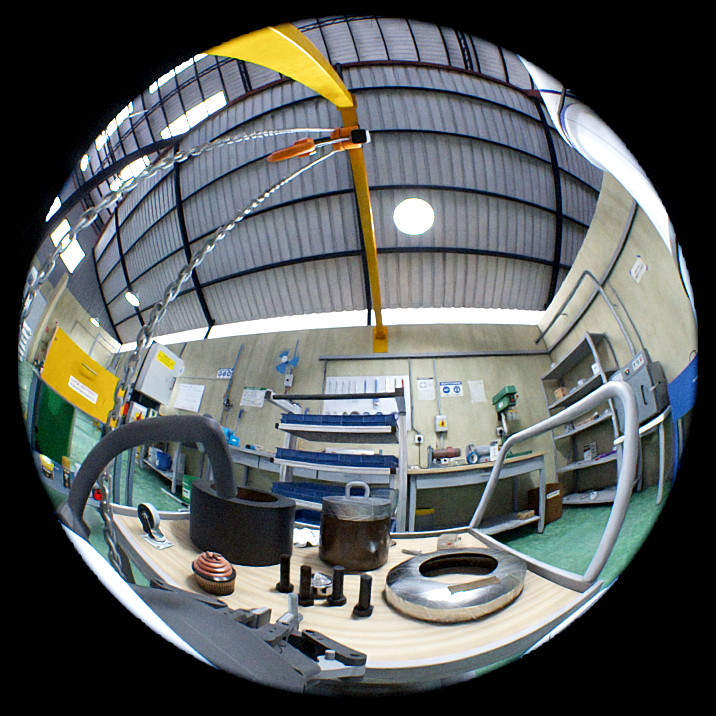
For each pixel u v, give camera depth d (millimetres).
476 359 2599
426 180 2264
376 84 1228
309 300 3606
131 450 731
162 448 2400
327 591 172
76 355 307
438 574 222
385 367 2752
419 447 2126
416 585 156
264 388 2851
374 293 2273
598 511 586
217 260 3241
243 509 261
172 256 3163
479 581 127
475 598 98
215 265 3319
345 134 734
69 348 258
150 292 3709
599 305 1247
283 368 2741
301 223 2838
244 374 3033
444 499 1820
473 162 1929
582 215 1695
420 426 2295
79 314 2579
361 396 922
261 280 3443
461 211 2443
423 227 1818
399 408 1009
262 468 1611
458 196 2314
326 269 3279
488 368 2503
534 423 1997
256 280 3448
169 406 2943
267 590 150
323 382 2752
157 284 3569
